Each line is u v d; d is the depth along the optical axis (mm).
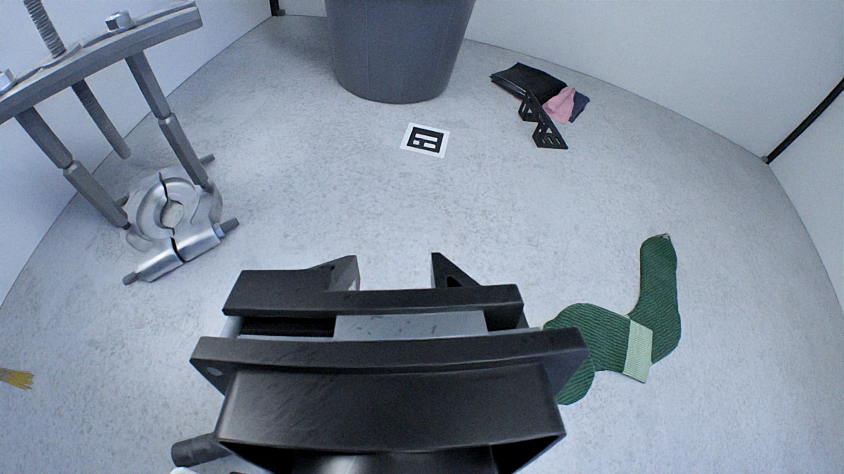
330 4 397
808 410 282
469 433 56
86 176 221
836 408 279
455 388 65
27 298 241
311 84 540
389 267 353
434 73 493
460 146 485
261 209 373
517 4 643
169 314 281
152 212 327
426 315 80
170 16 180
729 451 255
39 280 258
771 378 315
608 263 397
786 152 667
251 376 65
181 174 354
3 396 170
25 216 256
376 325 78
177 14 182
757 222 531
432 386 65
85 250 297
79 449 179
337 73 528
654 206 483
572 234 417
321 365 65
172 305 287
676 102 727
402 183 425
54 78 134
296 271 89
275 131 456
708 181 574
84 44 155
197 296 299
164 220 343
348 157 441
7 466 133
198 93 500
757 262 454
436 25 404
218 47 585
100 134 363
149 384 237
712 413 285
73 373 218
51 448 167
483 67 660
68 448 175
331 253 353
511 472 88
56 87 140
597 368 308
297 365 65
